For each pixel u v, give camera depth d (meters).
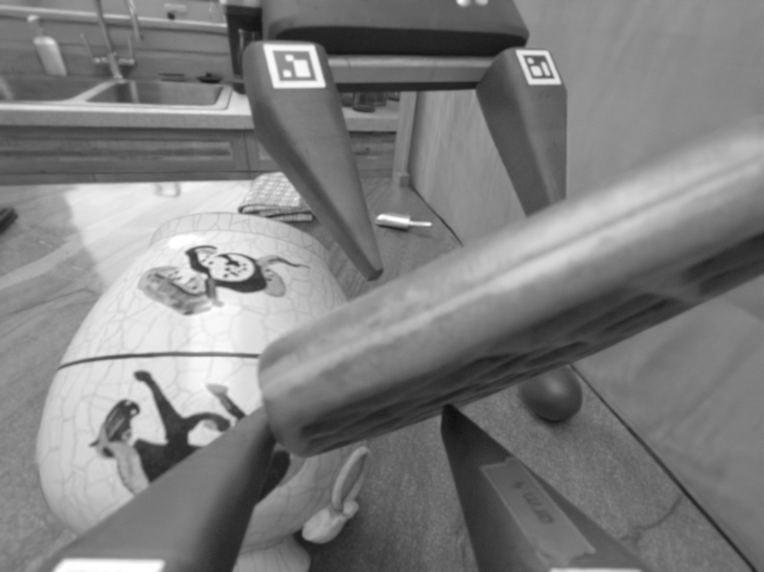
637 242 0.057
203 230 0.239
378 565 0.287
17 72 1.299
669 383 0.361
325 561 0.286
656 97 0.340
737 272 0.102
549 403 0.378
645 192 0.059
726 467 0.321
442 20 0.151
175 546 0.072
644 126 0.353
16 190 0.758
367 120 1.190
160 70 1.460
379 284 0.590
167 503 0.082
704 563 0.306
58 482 0.172
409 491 0.334
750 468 0.304
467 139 0.676
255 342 0.192
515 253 0.062
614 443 0.390
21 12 1.252
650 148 0.350
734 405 0.311
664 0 0.327
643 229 0.057
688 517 0.334
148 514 0.079
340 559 0.288
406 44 0.154
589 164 0.421
